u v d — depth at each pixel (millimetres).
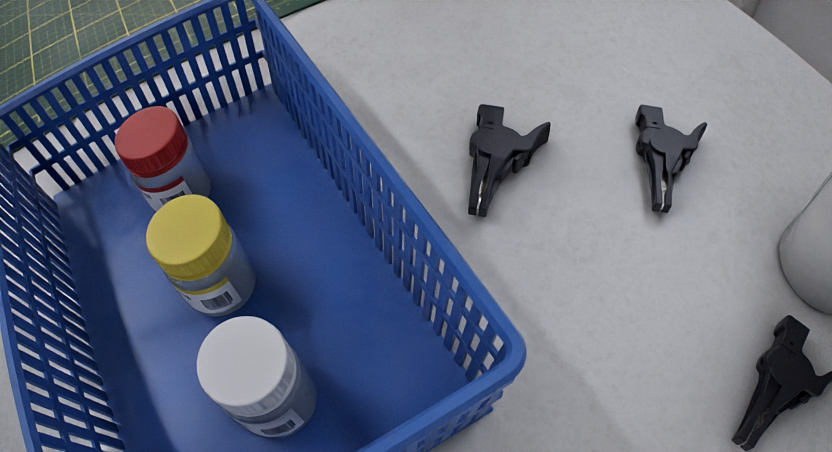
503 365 209
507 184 363
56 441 211
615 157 374
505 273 329
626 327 309
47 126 326
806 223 296
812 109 401
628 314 314
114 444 263
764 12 1752
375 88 412
